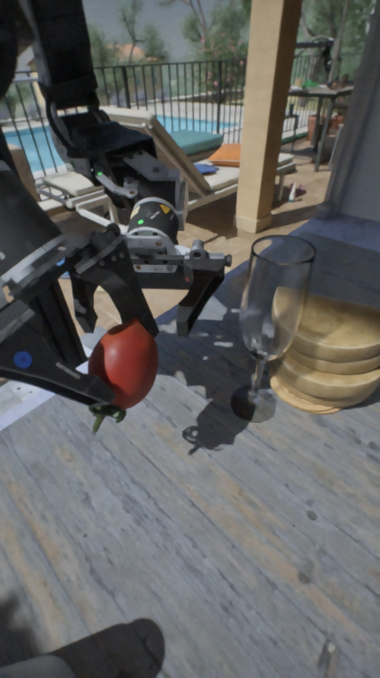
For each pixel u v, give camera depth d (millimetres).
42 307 501
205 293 309
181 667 226
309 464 335
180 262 320
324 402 368
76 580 266
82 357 616
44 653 234
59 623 246
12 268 183
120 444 359
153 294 1829
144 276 385
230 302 559
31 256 184
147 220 316
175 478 328
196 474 331
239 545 282
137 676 224
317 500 308
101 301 1793
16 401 697
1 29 124
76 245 233
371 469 329
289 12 1626
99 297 1823
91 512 306
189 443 357
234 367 442
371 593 254
